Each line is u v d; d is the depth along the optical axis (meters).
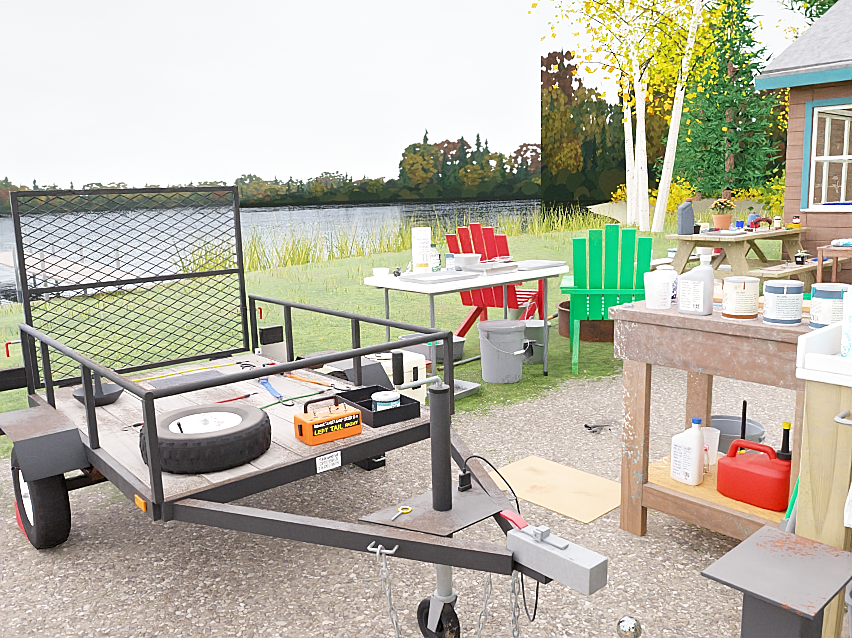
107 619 2.119
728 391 4.291
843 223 7.565
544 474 3.118
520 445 3.494
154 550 2.539
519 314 6.198
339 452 2.292
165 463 2.094
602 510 2.750
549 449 3.428
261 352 3.735
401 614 2.113
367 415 2.511
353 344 3.019
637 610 2.094
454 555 1.661
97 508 2.900
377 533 1.736
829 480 1.294
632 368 2.471
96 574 2.380
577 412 3.981
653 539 2.517
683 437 2.480
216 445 2.095
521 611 2.110
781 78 7.545
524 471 3.159
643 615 2.068
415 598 2.196
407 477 3.141
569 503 2.822
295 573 2.361
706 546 2.453
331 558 2.454
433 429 1.801
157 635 2.036
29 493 2.420
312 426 2.311
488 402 4.221
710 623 2.016
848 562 1.175
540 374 4.824
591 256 4.731
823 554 1.204
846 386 1.250
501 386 4.558
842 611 1.334
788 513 1.628
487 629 2.027
